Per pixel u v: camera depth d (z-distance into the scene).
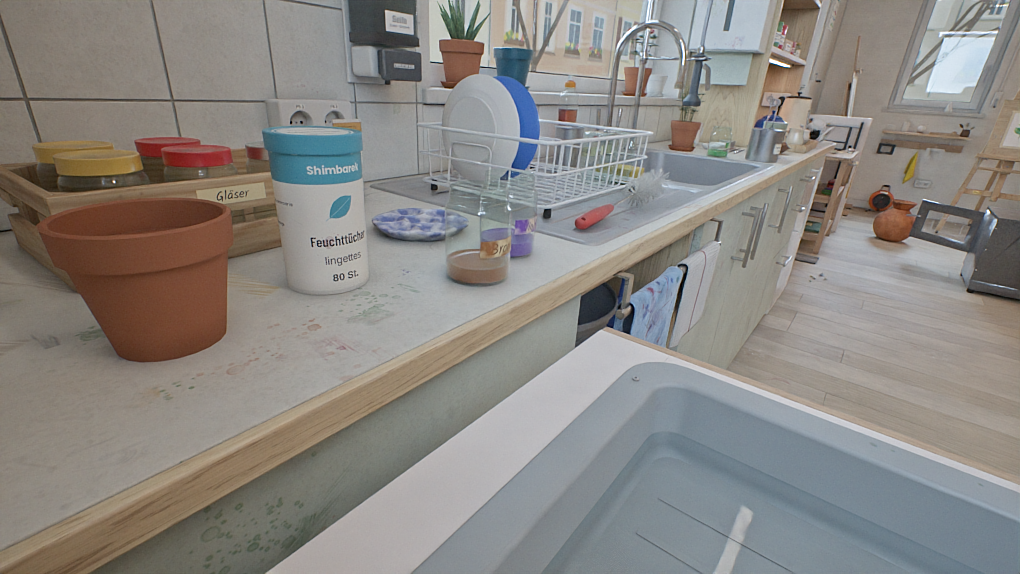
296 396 0.319
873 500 0.325
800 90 4.692
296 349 0.373
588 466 0.304
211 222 0.333
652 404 0.385
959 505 0.296
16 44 0.542
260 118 0.770
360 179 0.458
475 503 0.271
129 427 0.283
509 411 0.349
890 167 5.294
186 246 0.319
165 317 0.332
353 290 0.480
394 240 0.633
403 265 0.551
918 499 0.309
